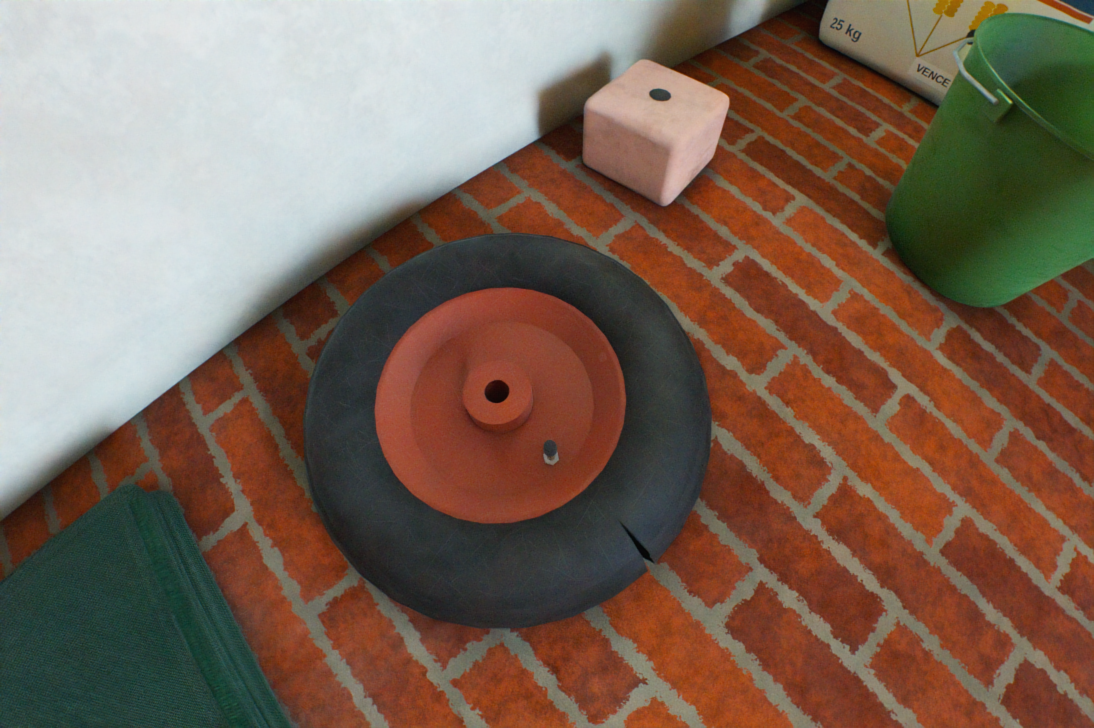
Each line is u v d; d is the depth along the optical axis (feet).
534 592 1.138
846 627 1.298
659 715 1.220
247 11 1.047
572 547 1.163
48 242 1.062
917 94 2.423
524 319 1.573
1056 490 1.443
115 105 0.982
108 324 1.335
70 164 0.991
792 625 1.310
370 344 1.431
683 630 1.319
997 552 1.365
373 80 1.439
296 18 1.141
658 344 1.398
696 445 1.315
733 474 1.517
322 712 1.223
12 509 1.458
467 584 1.138
